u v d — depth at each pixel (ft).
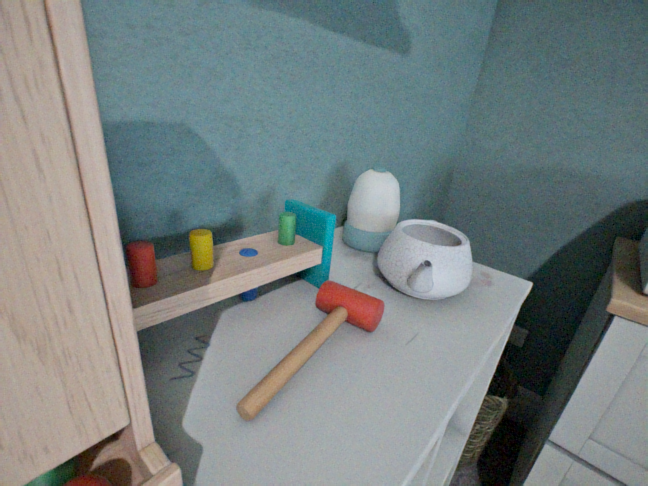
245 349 1.069
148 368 0.959
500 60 3.154
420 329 1.256
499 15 3.072
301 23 1.539
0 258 0.374
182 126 1.288
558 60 2.881
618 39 2.616
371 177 1.771
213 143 1.409
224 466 0.729
